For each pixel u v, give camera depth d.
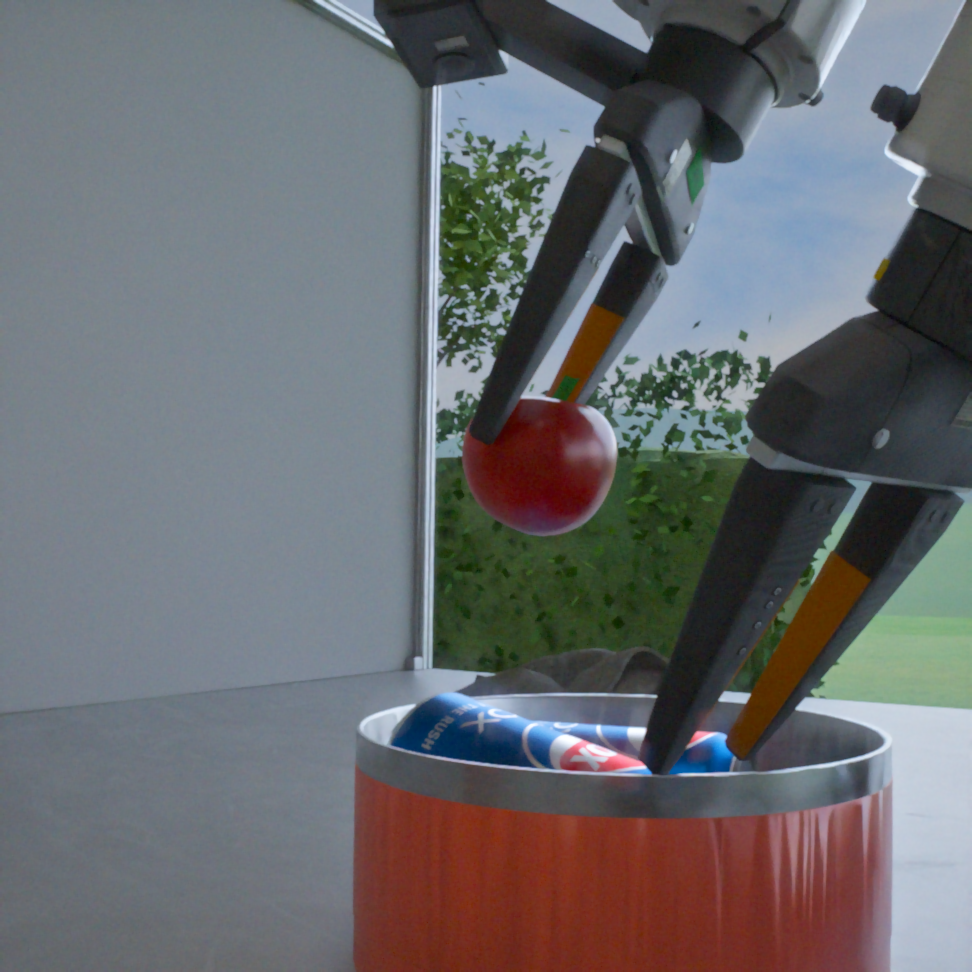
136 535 1.229
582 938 0.341
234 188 1.365
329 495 1.493
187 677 1.283
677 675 0.337
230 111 1.363
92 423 1.185
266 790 0.755
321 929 0.470
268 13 1.421
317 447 1.477
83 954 0.432
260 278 1.399
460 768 0.362
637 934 0.339
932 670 10.470
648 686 1.036
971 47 0.279
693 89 0.440
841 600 0.364
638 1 0.468
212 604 1.318
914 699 8.184
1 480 1.094
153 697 1.241
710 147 0.474
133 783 0.769
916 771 0.845
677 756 0.352
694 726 0.345
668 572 6.366
